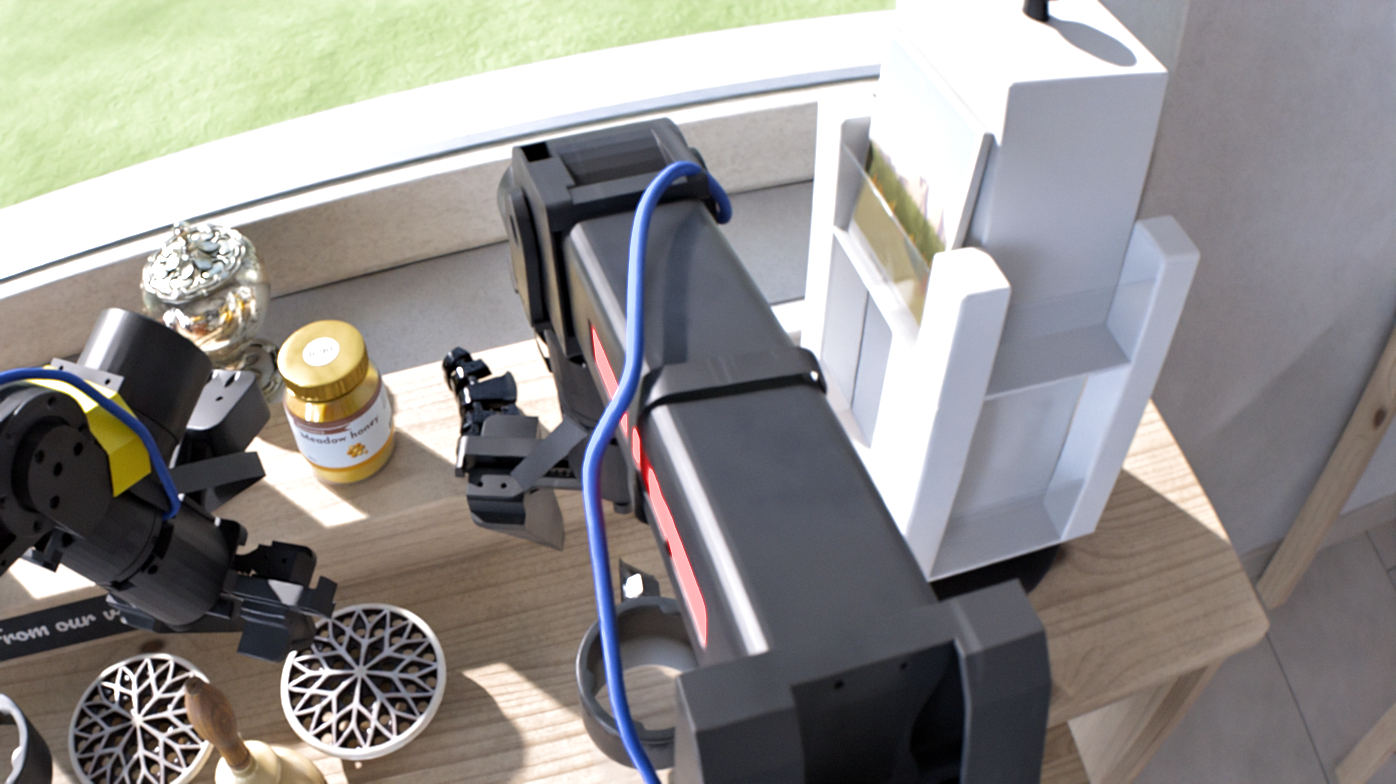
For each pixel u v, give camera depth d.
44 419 0.463
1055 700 0.664
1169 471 0.728
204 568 0.580
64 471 0.467
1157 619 0.669
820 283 0.703
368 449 0.791
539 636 0.797
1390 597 1.272
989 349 0.526
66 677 0.872
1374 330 0.956
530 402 0.824
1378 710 1.190
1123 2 0.730
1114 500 0.730
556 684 0.773
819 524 0.247
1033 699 0.207
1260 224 0.824
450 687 0.792
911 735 0.247
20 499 0.462
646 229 0.324
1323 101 0.692
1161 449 0.740
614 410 0.292
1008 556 0.688
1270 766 1.230
